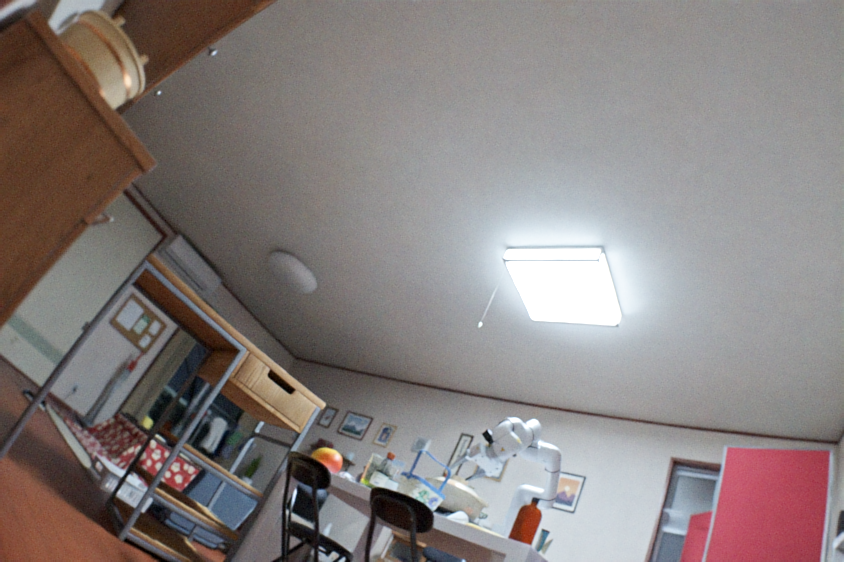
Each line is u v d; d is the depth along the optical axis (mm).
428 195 2972
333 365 6351
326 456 2067
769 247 2088
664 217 2288
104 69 787
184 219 4959
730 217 2087
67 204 731
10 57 615
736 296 2427
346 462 5087
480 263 3267
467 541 1493
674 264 2485
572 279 2818
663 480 3476
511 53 1995
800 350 2464
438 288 3739
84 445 2811
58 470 1763
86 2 904
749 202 1973
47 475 1552
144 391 4902
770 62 1477
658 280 2633
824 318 2203
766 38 1420
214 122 3339
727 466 2109
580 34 1785
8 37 605
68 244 738
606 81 1894
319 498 2377
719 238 2209
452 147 2585
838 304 2089
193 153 3812
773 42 1416
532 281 3002
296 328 5896
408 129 2619
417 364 5056
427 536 1918
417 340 4608
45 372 4111
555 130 2209
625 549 3243
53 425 2751
